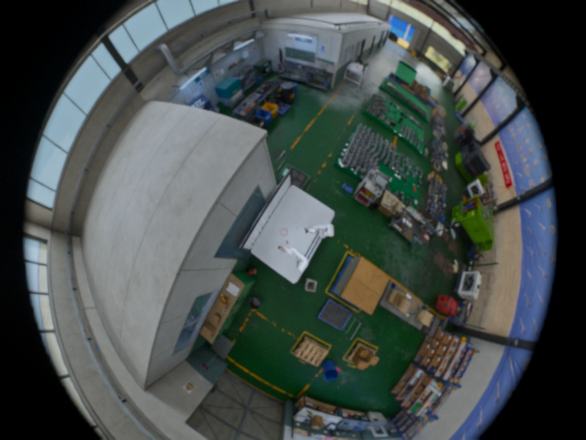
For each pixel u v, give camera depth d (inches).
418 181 182.13
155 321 56.17
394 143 201.22
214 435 54.07
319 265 173.85
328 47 149.00
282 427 94.35
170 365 84.48
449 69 225.24
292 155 199.22
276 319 164.70
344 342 156.15
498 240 98.59
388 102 214.42
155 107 89.38
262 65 207.12
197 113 78.72
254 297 162.96
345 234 178.77
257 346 158.93
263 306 167.79
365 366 127.44
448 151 200.98
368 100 219.74
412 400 95.60
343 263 173.13
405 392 111.34
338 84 230.36
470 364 63.28
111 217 69.38
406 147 200.02
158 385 60.92
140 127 85.62
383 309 160.66
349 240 177.38
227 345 156.38
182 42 77.70
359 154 180.51
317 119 210.68
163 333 64.64
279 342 159.44
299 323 163.06
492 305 75.56
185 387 81.46
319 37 136.35
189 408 62.72
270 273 174.15
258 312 166.65
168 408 47.91
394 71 256.52
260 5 93.69
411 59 305.42
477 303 113.15
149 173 72.28
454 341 90.73
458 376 67.64
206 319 127.63
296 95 222.20
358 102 219.12
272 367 153.13
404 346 147.65
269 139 205.69
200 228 65.09
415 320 133.27
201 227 65.49
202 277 89.67
